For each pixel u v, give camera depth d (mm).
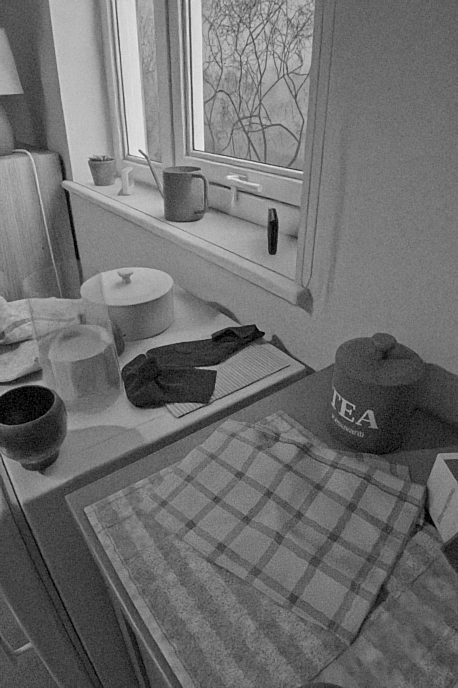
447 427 549
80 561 566
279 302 786
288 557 388
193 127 1153
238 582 372
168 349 738
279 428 544
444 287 520
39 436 466
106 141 1505
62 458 529
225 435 516
